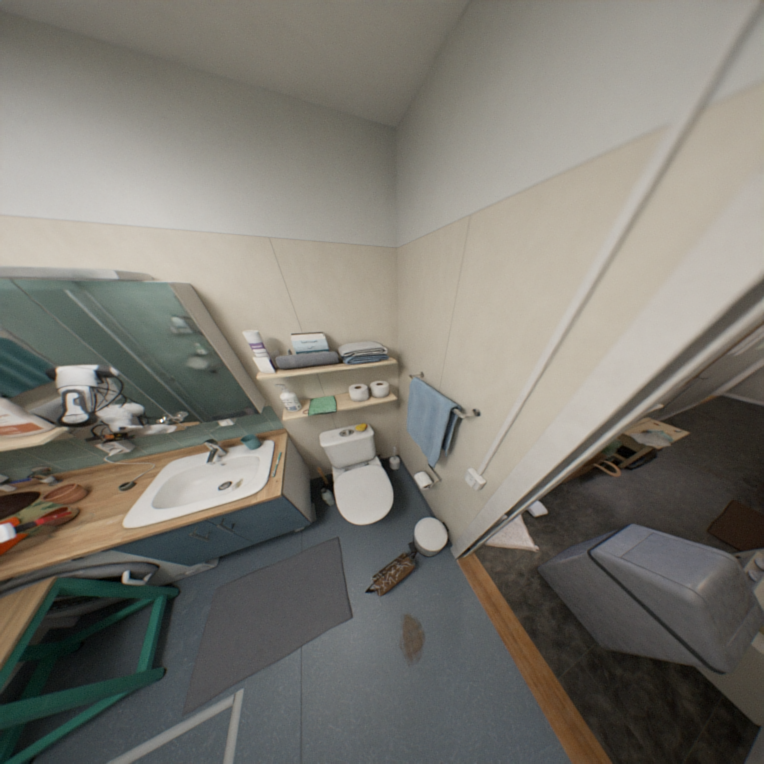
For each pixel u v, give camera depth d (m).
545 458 0.474
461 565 1.246
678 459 2.052
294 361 0.844
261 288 0.779
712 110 0.199
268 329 0.878
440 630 1.008
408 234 0.750
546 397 0.437
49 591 0.699
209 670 0.894
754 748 0.747
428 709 0.817
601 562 0.842
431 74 0.473
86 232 0.562
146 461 1.054
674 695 0.849
